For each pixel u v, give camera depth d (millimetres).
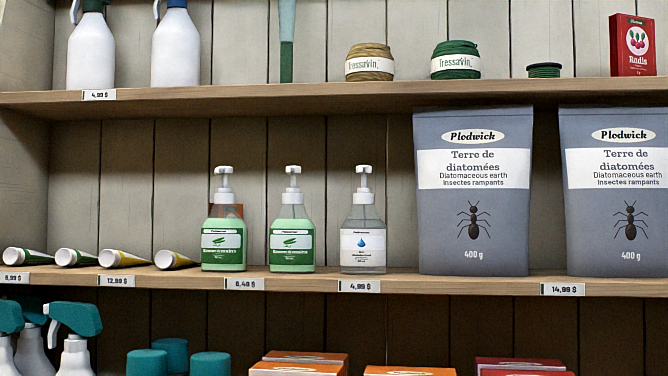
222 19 1208
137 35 1230
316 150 1168
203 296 1181
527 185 947
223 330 1172
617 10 1108
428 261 959
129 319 1198
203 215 1190
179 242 1193
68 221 1227
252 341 1163
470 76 1029
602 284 853
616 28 978
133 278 944
